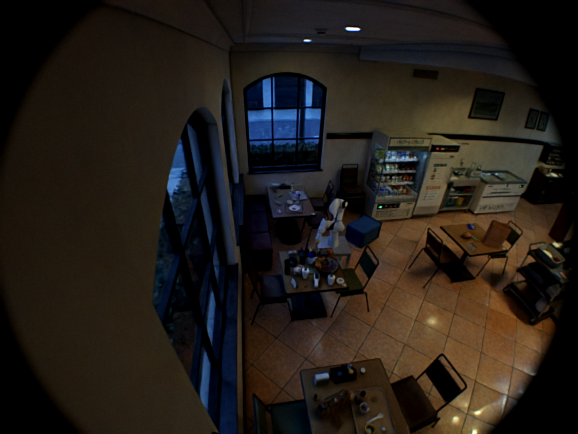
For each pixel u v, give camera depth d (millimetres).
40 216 262
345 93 4528
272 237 4927
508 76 1638
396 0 864
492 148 5499
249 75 4182
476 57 1911
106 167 416
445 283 3914
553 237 4820
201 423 855
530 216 5625
